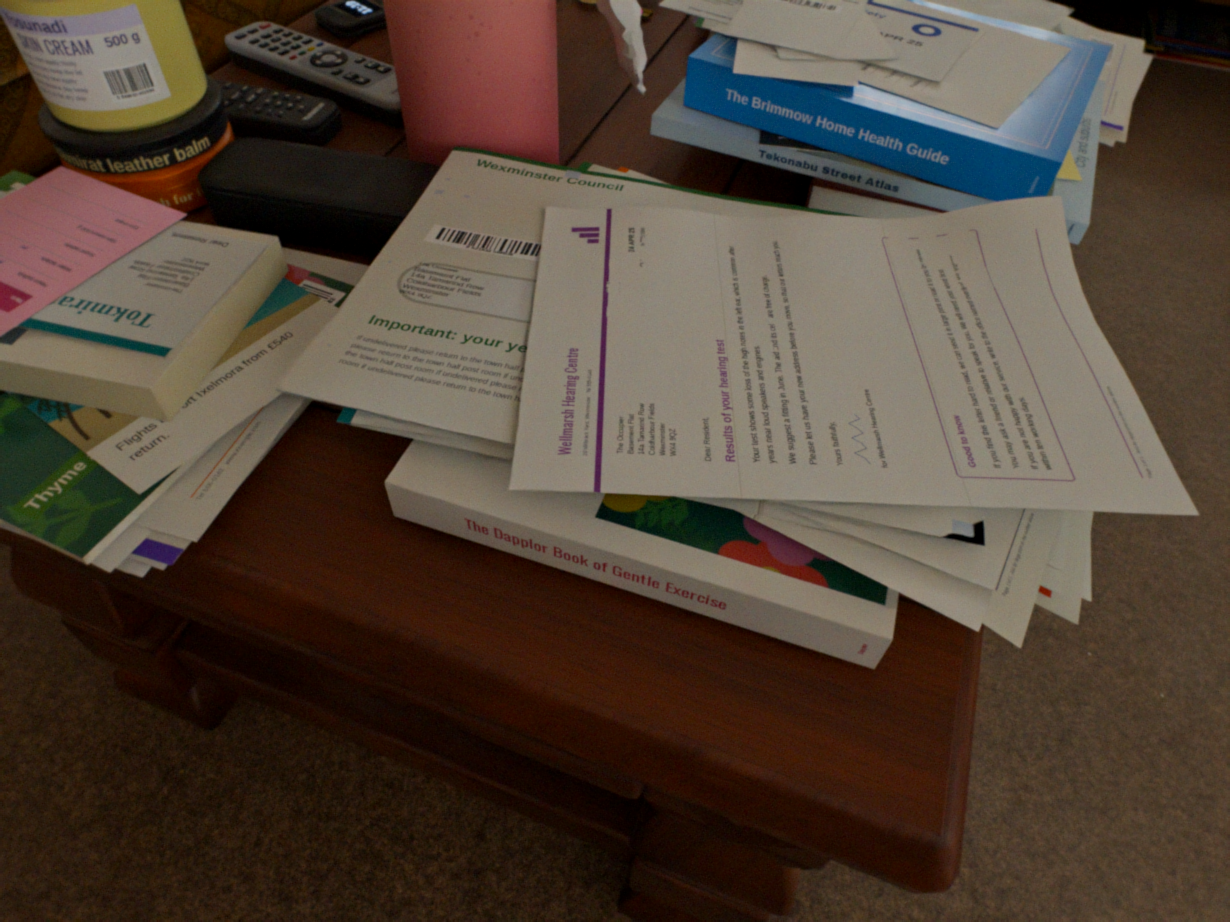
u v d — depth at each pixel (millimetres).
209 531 389
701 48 554
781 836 336
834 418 378
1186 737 808
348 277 498
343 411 379
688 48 750
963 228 468
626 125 654
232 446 409
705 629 364
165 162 522
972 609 327
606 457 358
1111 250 1346
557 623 364
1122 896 712
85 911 676
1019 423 379
